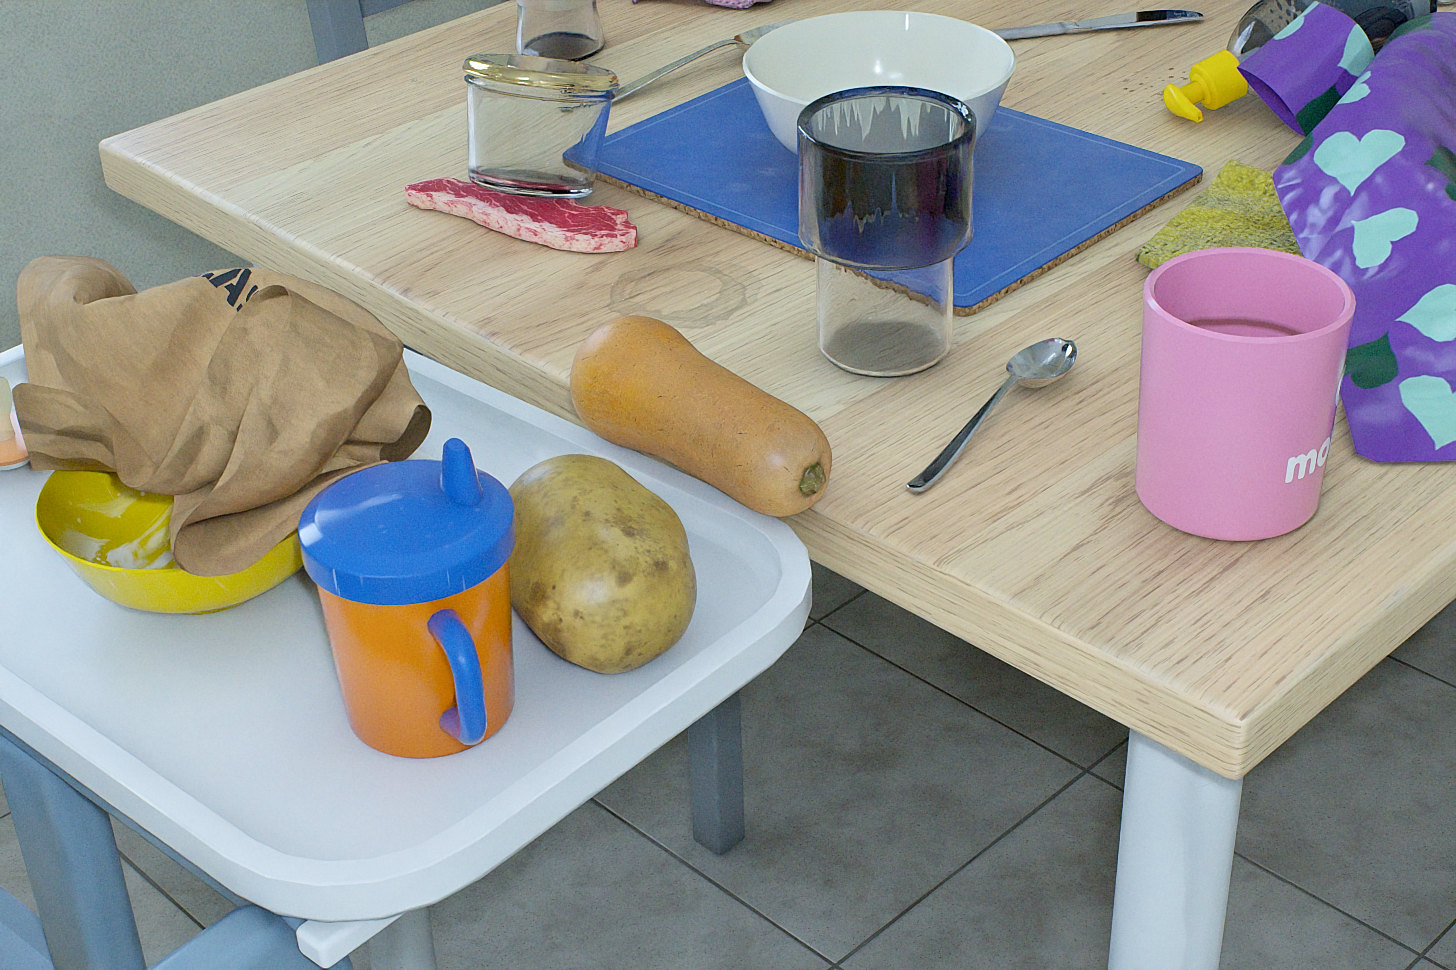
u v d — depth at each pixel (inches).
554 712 31.53
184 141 49.03
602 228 43.42
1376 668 78.46
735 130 47.90
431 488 29.97
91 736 30.53
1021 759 74.73
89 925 34.30
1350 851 70.21
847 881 69.78
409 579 28.61
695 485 35.72
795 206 44.37
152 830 29.63
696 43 53.31
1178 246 41.63
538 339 40.28
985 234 42.94
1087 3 54.83
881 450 36.45
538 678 32.24
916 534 34.22
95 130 78.78
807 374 38.79
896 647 80.53
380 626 29.23
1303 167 41.22
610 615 30.97
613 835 72.07
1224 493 33.13
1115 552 33.60
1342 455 35.83
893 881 69.71
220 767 30.70
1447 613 81.21
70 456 33.47
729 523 35.10
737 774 69.83
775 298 41.39
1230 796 35.15
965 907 68.58
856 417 37.42
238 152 48.38
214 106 50.80
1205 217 42.49
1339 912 67.83
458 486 29.58
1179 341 32.19
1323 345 31.84
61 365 34.08
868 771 74.46
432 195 45.16
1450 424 35.75
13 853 72.29
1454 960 65.90
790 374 38.81
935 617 33.97
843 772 74.46
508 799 29.06
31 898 70.38
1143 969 37.22
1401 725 75.63
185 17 79.73
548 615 31.11
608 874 70.44
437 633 28.86
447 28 54.82
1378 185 39.82
